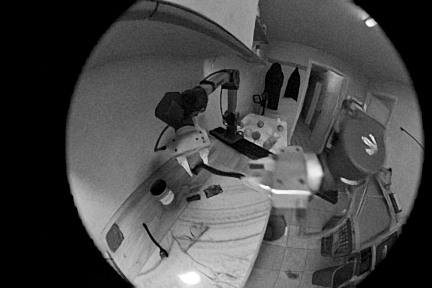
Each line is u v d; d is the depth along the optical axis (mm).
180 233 235
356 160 52
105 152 150
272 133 1002
